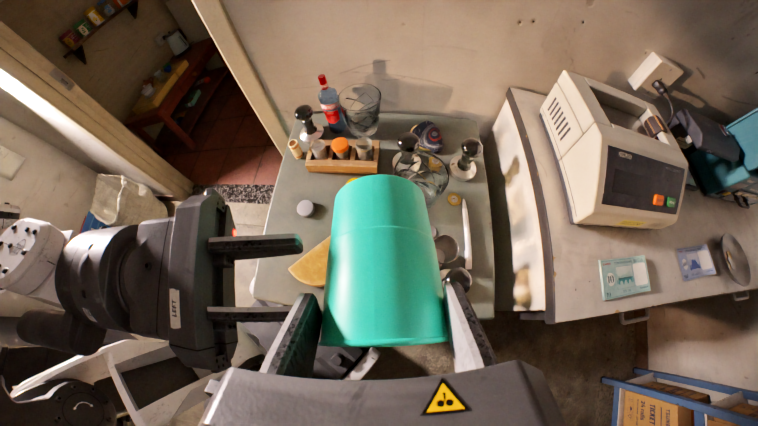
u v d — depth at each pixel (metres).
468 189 0.463
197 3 0.260
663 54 0.204
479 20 0.303
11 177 0.444
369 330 0.098
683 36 0.160
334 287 0.120
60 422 0.093
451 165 0.471
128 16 0.847
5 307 0.400
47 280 0.084
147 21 1.007
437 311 0.111
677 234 0.259
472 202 0.452
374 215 0.131
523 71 0.378
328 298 0.121
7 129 0.399
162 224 0.123
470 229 0.433
